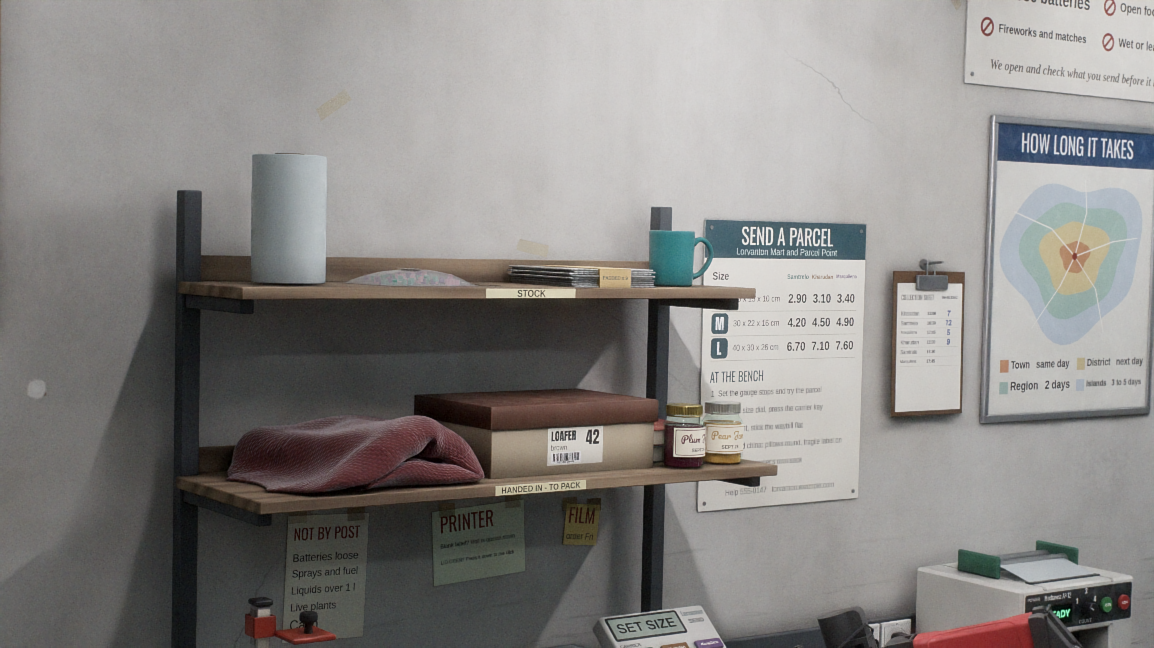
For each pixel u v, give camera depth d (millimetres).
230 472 2809
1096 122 4104
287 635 2608
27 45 2714
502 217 3210
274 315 2968
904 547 3830
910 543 3840
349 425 2817
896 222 3764
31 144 2725
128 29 2801
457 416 2925
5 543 2737
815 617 3695
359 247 3051
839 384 3691
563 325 3298
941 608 3730
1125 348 4194
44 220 2743
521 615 3281
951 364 3845
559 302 3290
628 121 3356
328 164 3009
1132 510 4253
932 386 3815
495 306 3212
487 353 3208
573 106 3284
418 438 2729
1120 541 4234
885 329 3763
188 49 2858
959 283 3852
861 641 2822
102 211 2793
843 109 3661
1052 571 3717
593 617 3374
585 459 2964
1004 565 3704
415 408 3030
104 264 2800
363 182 3048
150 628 2876
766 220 3561
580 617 3357
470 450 2815
